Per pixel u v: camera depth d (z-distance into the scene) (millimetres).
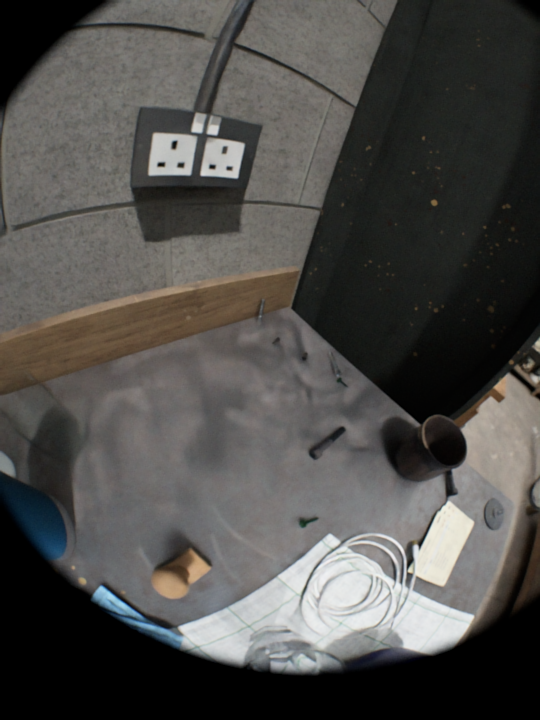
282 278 438
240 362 346
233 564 110
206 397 274
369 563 133
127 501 119
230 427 251
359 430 302
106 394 206
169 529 117
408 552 144
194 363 312
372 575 116
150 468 165
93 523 72
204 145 178
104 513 91
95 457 136
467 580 85
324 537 160
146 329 276
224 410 269
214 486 181
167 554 91
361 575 118
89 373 213
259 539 144
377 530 173
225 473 199
